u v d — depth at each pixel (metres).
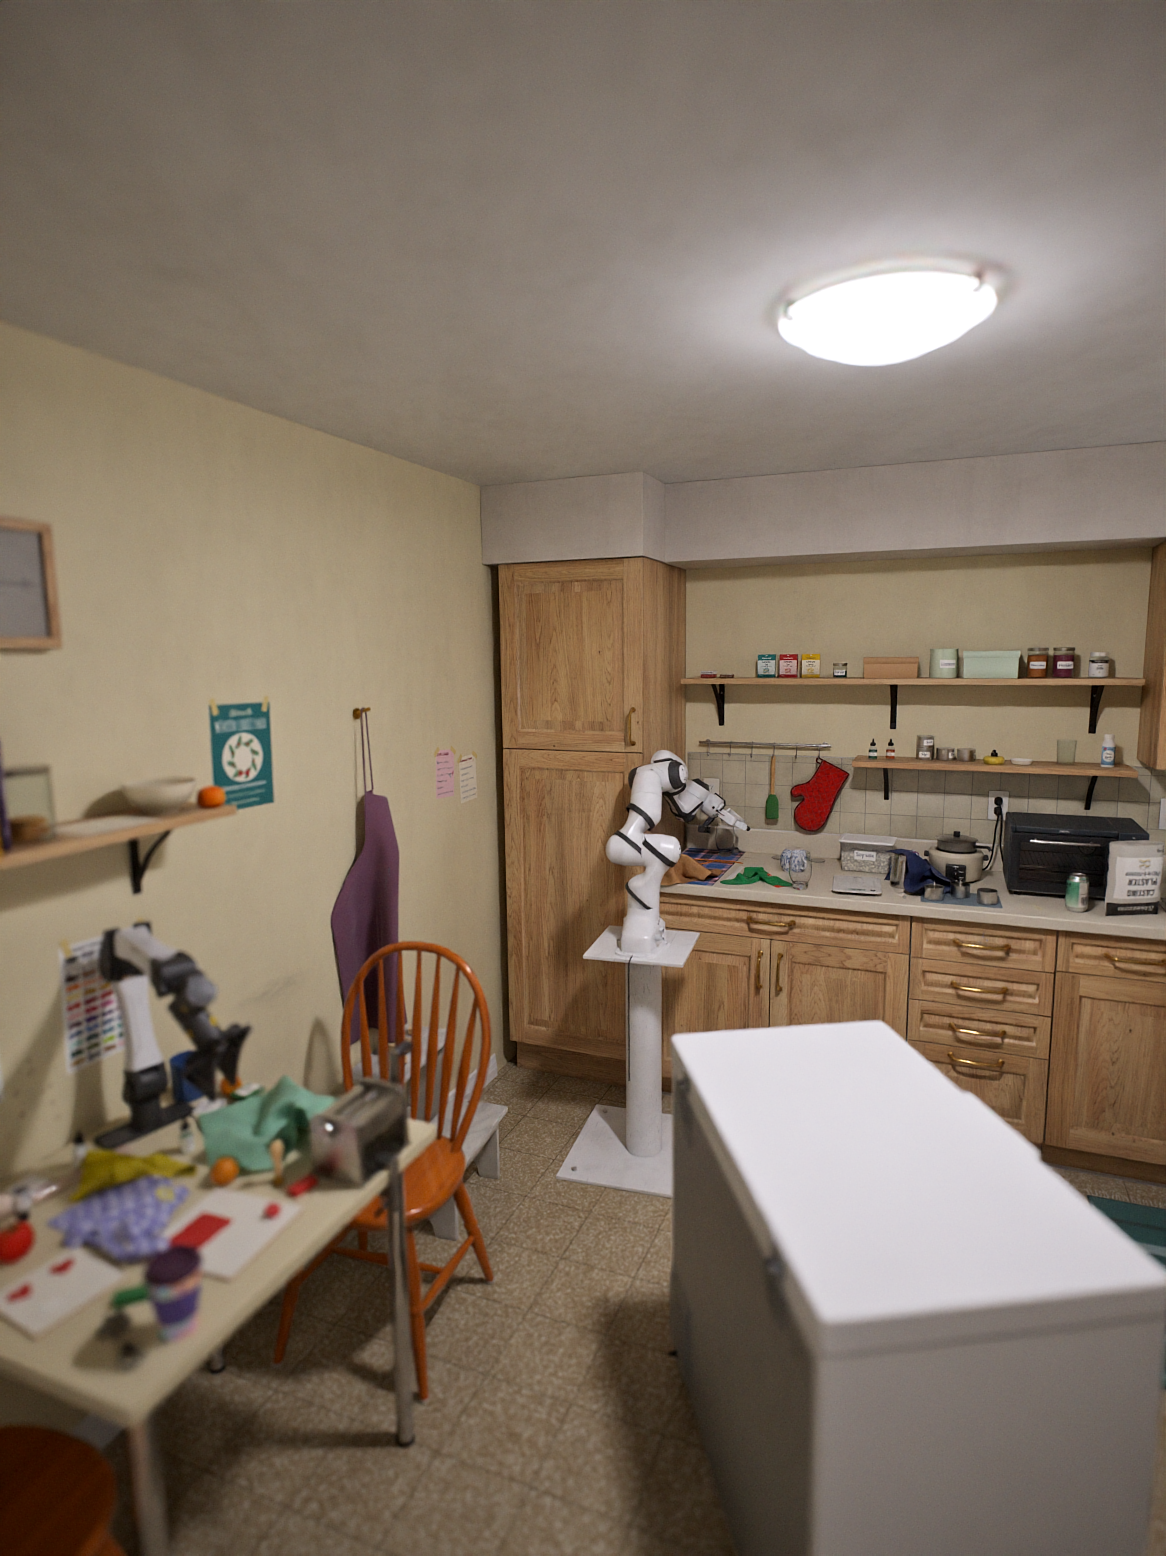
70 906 1.889
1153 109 1.072
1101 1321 1.296
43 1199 1.699
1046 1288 1.293
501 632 3.506
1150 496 2.841
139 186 1.221
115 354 1.897
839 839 3.496
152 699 2.062
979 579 3.376
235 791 2.315
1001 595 3.354
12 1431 1.536
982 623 3.392
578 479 3.280
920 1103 1.823
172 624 2.106
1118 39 0.948
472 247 1.416
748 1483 1.628
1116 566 3.201
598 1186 2.967
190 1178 1.761
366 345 1.860
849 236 1.393
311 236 1.372
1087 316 1.743
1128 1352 1.314
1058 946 2.890
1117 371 2.095
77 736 1.888
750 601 3.714
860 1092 1.871
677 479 3.353
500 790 3.705
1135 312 1.725
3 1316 1.393
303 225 1.337
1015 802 3.422
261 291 1.578
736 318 1.732
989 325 1.786
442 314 1.694
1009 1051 2.991
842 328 1.613
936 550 3.171
